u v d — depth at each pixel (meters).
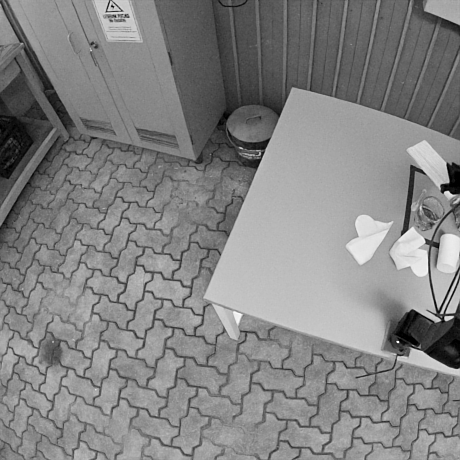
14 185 2.001
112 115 1.867
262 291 0.978
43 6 1.182
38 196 2.135
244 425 1.473
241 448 1.424
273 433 1.445
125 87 1.599
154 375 1.612
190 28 1.381
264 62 1.756
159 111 1.692
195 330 1.695
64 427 1.497
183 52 1.416
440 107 1.492
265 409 1.503
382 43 1.342
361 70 1.542
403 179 1.095
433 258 0.968
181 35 1.340
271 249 1.029
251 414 1.494
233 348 1.638
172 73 1.409
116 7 1.128
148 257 1.876
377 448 1.349
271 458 1.391
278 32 1.537
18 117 2.312
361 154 1.150
